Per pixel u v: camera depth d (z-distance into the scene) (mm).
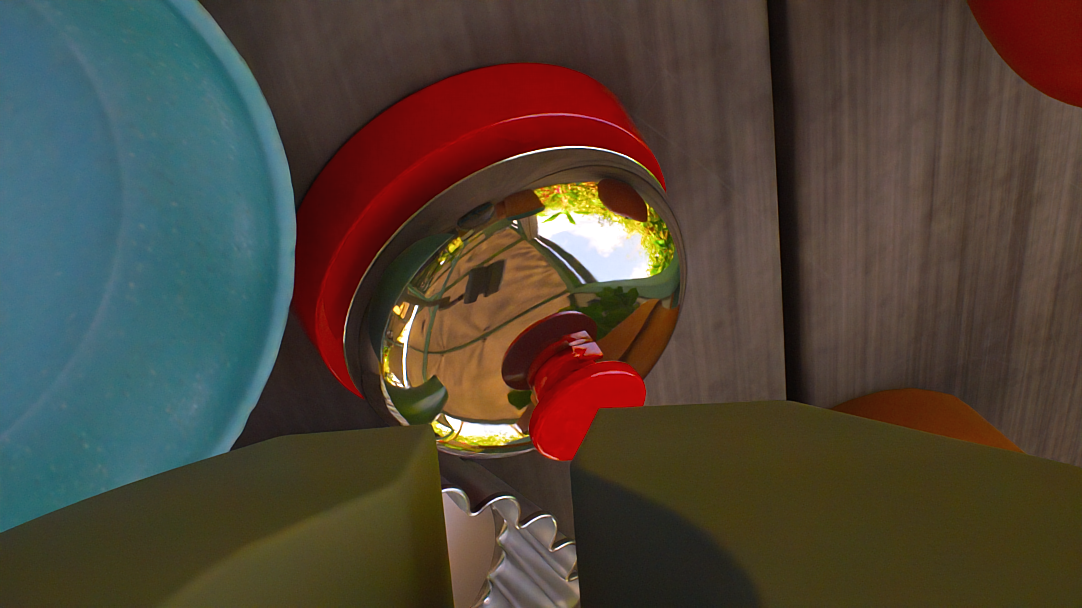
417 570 93
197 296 225
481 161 236
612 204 232
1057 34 227
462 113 233
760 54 267
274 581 77
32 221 214
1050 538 67
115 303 229
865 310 338
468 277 225
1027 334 381
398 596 89
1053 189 342
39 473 239
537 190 227
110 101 206
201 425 233
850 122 292
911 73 290
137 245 223
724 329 318
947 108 303
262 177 203
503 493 282
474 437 243
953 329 362
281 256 212
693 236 293
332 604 82
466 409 236
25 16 192
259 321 221
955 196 325
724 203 290
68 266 222
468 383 232
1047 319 381
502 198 226
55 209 214
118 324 231
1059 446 436
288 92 226
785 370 356
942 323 358
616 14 246
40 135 205
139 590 69
